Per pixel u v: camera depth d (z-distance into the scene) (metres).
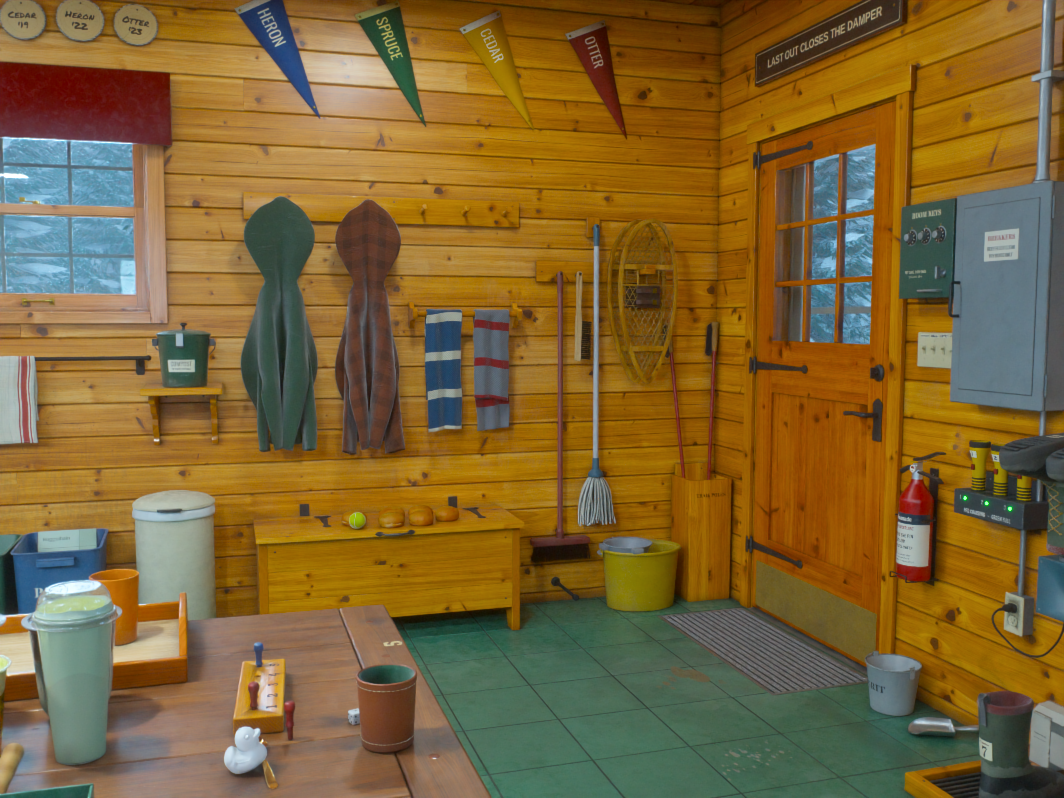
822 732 3.076
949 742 2.999
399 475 4.271
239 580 4.105
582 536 4.476
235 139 3.957
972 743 2.991
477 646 3.892
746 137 4.354
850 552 3.709
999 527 2.971
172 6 3.852
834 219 3.753
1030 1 2.802
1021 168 2.855
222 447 4.041
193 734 1.243
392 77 4.122
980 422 3.038
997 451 2.858
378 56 4.102
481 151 4.261
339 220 4.087
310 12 4.003
